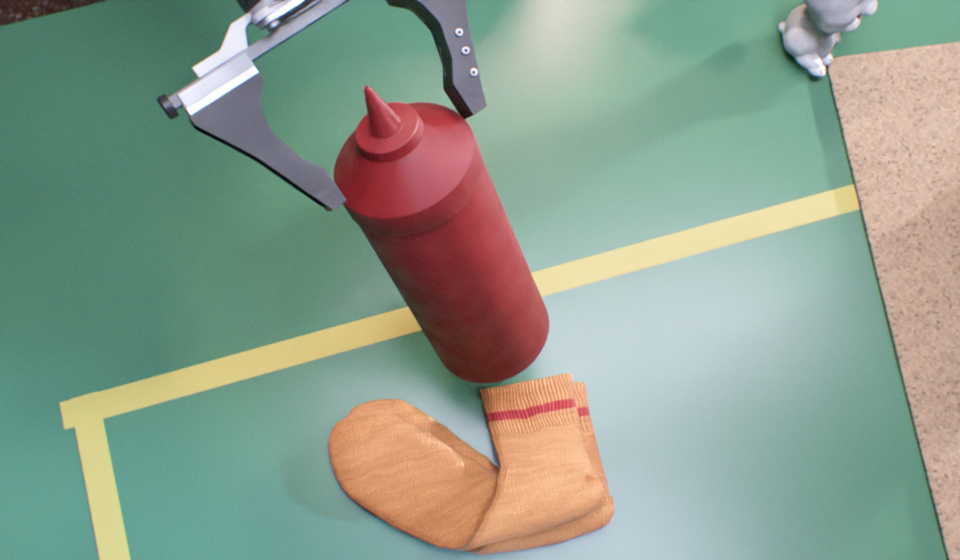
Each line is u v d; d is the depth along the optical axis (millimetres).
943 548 783
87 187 861
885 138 866
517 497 748
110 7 905
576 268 841
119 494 794
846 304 833
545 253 844
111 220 853
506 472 760
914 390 810
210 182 862
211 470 799
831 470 798
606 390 815
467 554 782
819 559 781
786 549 783
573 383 808
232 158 867
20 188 860
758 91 882
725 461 800
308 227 851
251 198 858
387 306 833
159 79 886
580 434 792
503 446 779
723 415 809
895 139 865
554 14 902
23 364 821
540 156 867
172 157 867
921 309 827
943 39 894
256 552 783
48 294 836
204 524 788
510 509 745
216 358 822
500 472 761
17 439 806
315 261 843
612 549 783
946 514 785
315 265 842
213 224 852
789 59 890
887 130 867
